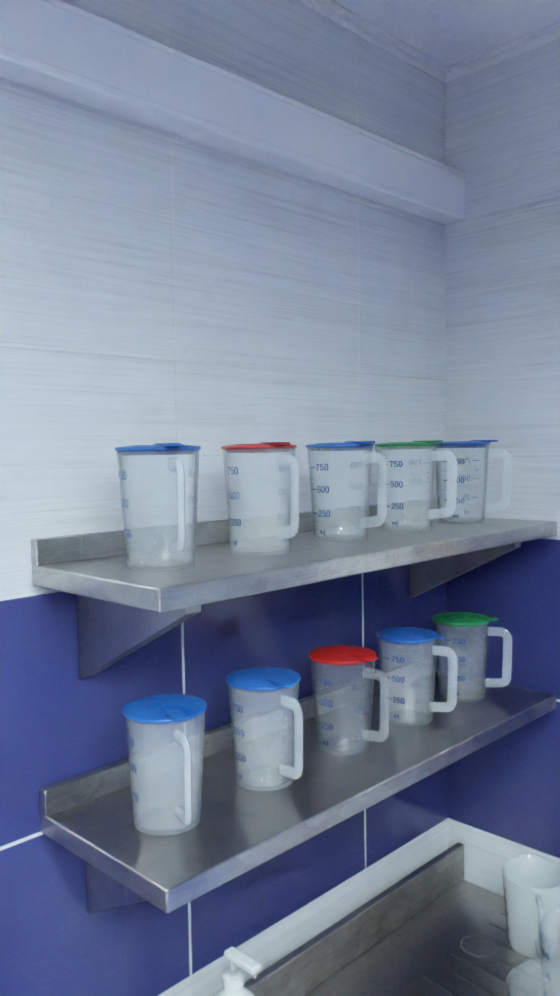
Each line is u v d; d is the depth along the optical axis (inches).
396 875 66.66
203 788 45.81
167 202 48.03
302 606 57.52
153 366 47.65
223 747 51.50
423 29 60.92
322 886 59.99
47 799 42.66
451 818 71.80
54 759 43.73
